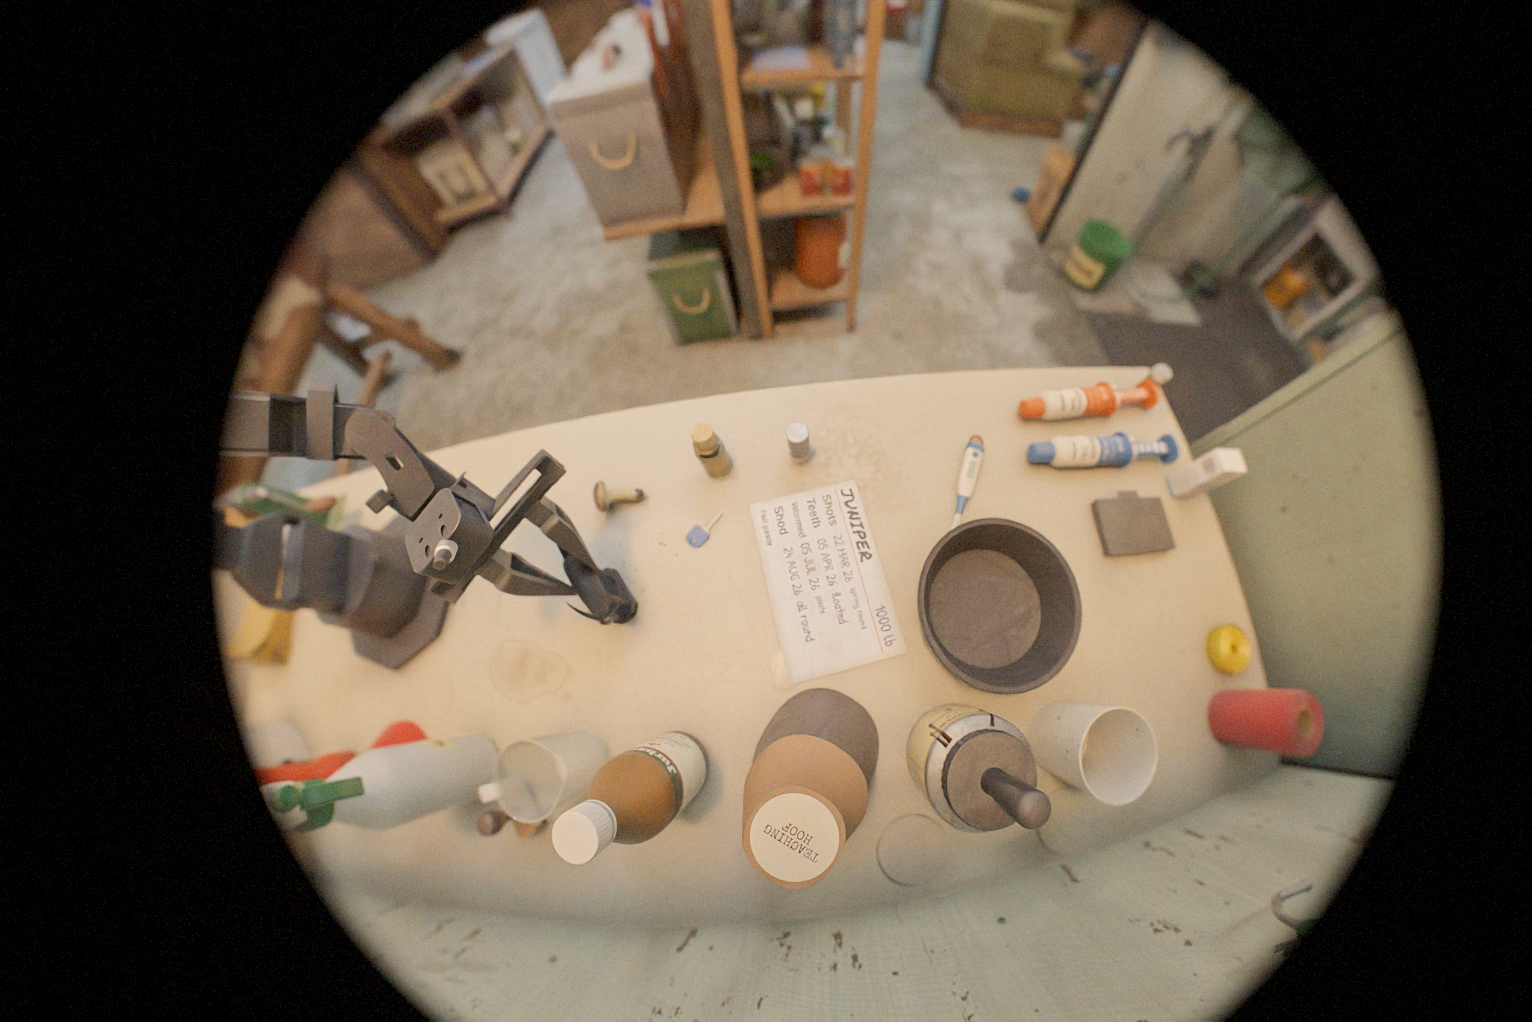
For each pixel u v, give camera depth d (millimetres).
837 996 211
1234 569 442
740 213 1073
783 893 318
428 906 285
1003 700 372
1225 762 346
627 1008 199
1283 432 351
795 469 444
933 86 2525
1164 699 369
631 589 402
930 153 2181
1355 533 281
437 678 366
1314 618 332
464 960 220
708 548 416
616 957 255
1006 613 393
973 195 2022
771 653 385
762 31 855
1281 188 1059
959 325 1669
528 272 1812
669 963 252
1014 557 405
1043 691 374
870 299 1708
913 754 326
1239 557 433
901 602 401
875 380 483
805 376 1567
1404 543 231
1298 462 338
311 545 275
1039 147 2307
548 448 452
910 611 398
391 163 1389
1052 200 1749
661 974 238
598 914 304
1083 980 180
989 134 2327
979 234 1893
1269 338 1772
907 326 1659
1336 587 305
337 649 368
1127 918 221
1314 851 196
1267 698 298
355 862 293
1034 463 451
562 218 1967
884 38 3145
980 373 490
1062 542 422
